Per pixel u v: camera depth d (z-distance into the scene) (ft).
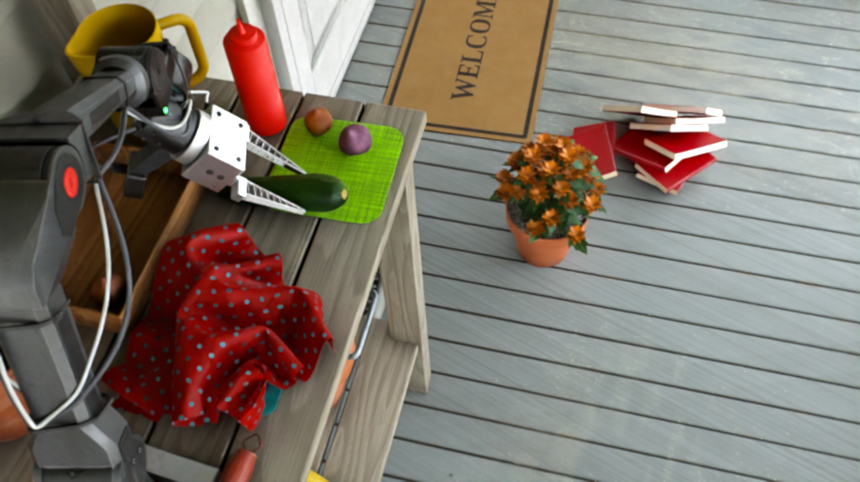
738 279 6.780
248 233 3.635
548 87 8.056
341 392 5.388
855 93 7.877
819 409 6.135
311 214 3.675
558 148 6.141
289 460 3.055
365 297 3.465
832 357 6.365
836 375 6.281
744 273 6.814
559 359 6.433
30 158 2.107
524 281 6.835
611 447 6.031
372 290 3.746
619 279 6.822
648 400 6.220
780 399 6.189
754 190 7.279
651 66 8.168
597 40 8.396
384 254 4.827
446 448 6.068
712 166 7.444
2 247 2.087
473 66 8.229
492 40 8.428
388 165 3.817
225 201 3.738
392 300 5.247
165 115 3.047
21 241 2.084
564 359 6.432
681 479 5.880
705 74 8.082
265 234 3.629
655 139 7.219
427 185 7.433
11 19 3.832
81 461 2.469
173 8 5.185
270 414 3.159
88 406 2.388
